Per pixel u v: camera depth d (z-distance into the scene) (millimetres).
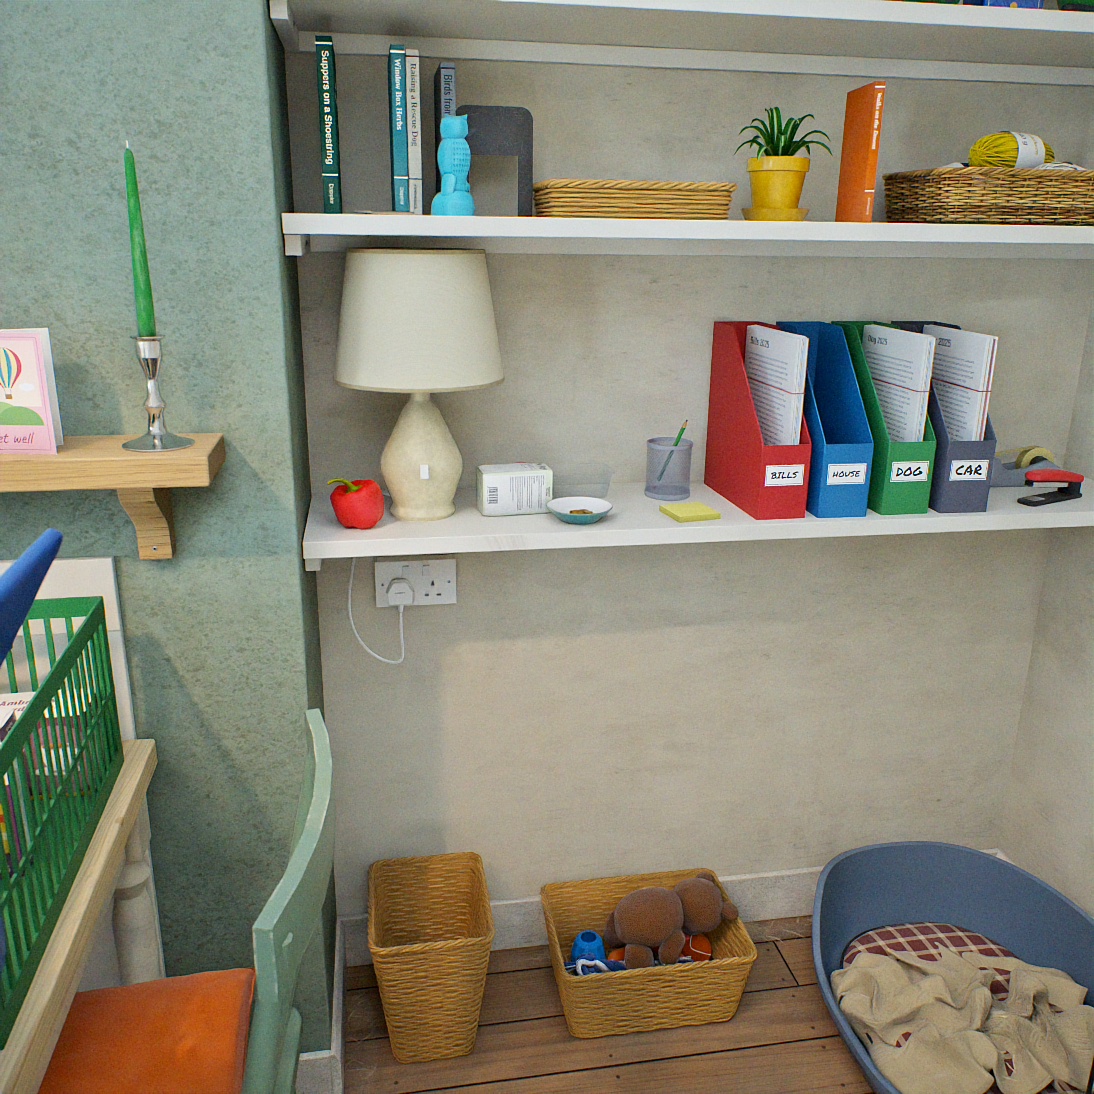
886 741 2139
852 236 1487
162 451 1237
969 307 1875
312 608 1672
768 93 1694
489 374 1509
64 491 1348
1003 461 1986
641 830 2096
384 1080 1781
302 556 1499
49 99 1209
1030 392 1951
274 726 1504
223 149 1258
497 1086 1772
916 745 2156
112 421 1332
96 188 1246
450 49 1569
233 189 1274
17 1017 937
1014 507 1723
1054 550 2049
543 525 1580
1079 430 1963
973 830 2255
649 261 1744
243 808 1535
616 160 1683
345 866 1997
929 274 1842
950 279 1852
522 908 2084
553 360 1766
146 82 1222
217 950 1602
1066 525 1704
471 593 1870
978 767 2204
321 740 1190
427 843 2014
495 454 1798
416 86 1411
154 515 1318
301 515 1511
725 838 2140
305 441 1664
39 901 1089
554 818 2050
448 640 1890
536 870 2080
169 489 1366
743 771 2097
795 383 1598
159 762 1489
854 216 1545
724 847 2147
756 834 2152
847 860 2119
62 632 1388
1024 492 1825
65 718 1137
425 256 1421
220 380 1341
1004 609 2091
